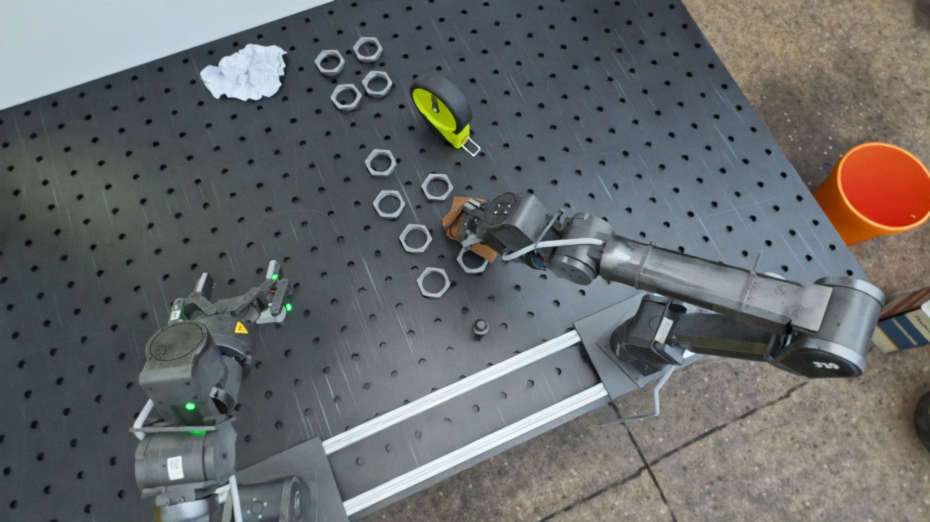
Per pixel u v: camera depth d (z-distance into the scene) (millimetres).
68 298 999
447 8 1199
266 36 1171
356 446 932
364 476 918
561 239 715
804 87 2005
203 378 564
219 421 573
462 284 1018
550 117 1124
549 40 1179
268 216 1051
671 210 1068
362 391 958
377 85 1140
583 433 1640
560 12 1201
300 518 847
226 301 718
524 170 1088
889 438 1650
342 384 961
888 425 1661
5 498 901
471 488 1590
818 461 1628
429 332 991
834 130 1955
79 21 1013
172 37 1119
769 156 1105
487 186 1077
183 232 1039
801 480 1612
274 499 741
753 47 2053
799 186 1087
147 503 902
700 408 1666
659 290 652
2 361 965
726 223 1062
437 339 987
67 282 1007
